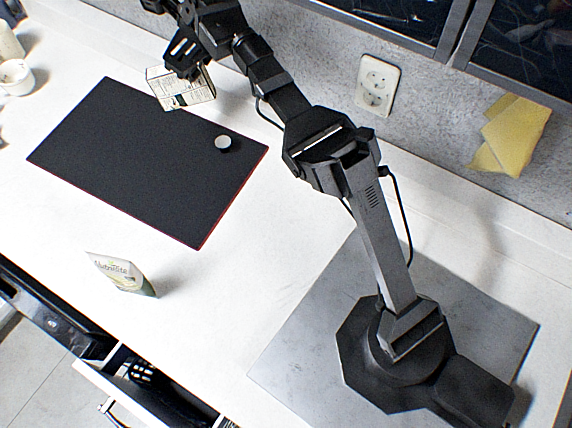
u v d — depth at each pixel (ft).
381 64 2.451
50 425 4.950
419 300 2.100
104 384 2.740
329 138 1.920
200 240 2.980
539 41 0.768
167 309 2.775
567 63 0.770
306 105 1.950
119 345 3.029
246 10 2.738
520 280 2.821
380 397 2.436
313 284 2.775
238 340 2.680
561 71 0.788
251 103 3.155
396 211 3.066
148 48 3.427
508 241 2.762
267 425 2.460
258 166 3.256
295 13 2.540
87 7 3.673
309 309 2.702
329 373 2.528
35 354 5.319
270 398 2.525
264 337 2.686
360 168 1.743
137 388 3.475
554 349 2.618
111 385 2.737
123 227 3.044
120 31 3.525
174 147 3.337
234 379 2.576
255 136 3.382
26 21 4.052
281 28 2.696
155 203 3.117
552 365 2.576
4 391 5.123
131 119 3.470
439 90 2.405
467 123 2.475
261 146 3.327
